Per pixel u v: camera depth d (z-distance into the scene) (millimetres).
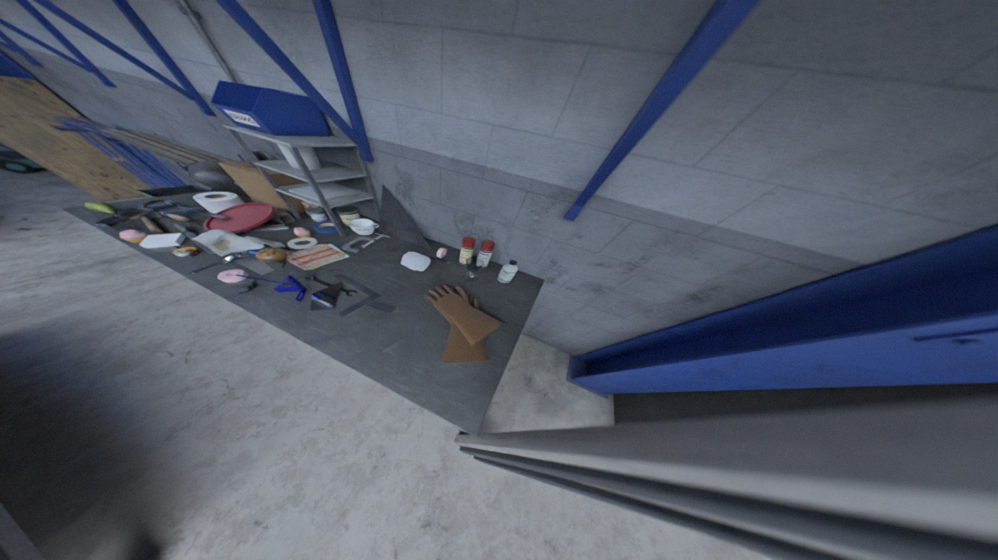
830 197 443
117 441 862
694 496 171
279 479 852
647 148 503
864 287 520
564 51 439
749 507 143
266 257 777
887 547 105
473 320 678
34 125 1737
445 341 658
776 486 118
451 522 837
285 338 1318
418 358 599
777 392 711
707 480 150
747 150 440
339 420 1036
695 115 433
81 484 765
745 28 341
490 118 590
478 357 597
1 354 1024
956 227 407
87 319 1215
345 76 645
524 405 1235
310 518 789
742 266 618
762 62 357
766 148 428
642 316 951
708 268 663
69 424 877
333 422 1026
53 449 818
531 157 625
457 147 695
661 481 197
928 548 94
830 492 102
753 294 668
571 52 436
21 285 1309
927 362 431
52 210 1898
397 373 556
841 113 364
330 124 837
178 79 957
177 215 875
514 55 473
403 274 880
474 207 862
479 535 823
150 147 1323
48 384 965
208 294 1476
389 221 1071
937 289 458
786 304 629
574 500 947
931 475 81
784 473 111
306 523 778
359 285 785
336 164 984
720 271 655
